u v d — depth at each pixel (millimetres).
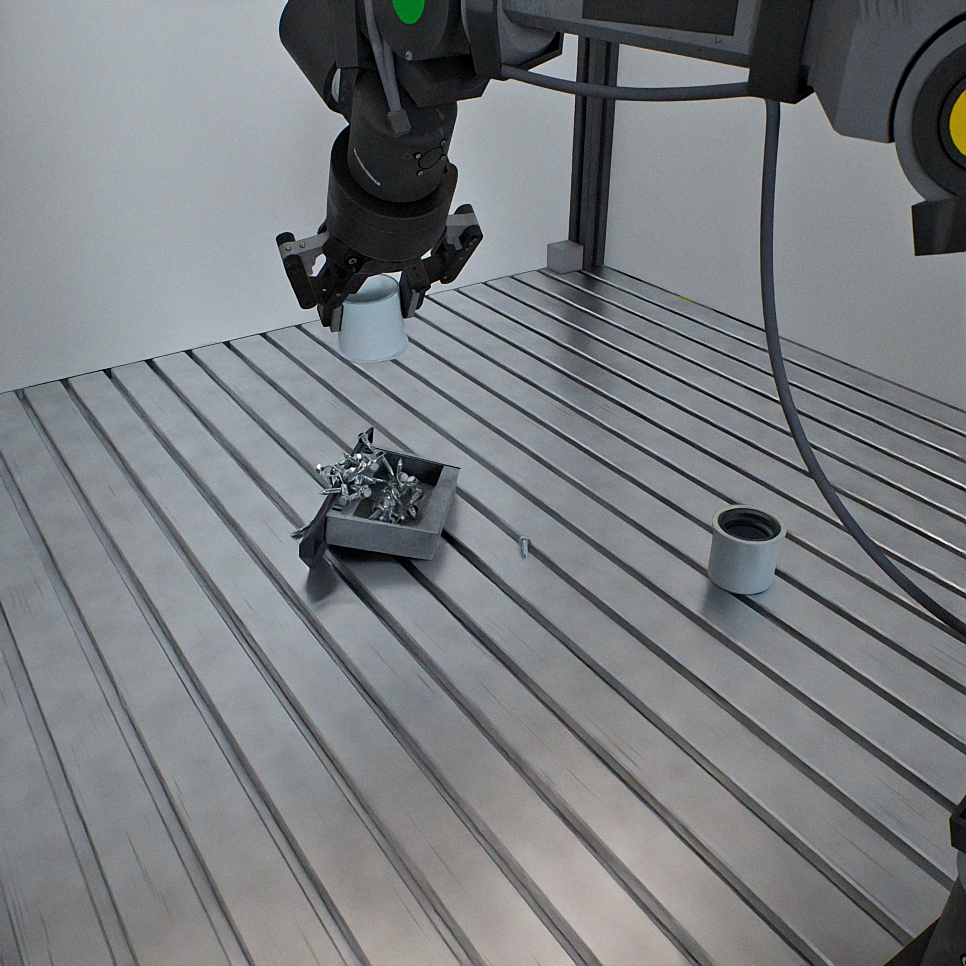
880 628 679
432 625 683
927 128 284
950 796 550
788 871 507
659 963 463
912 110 286
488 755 577
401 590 718
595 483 852
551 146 1281
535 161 1277
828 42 310
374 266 603
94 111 945
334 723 600
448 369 1065
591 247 1349
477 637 689
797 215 1074
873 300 1025
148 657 654
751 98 1078
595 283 1311
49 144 935
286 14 504
